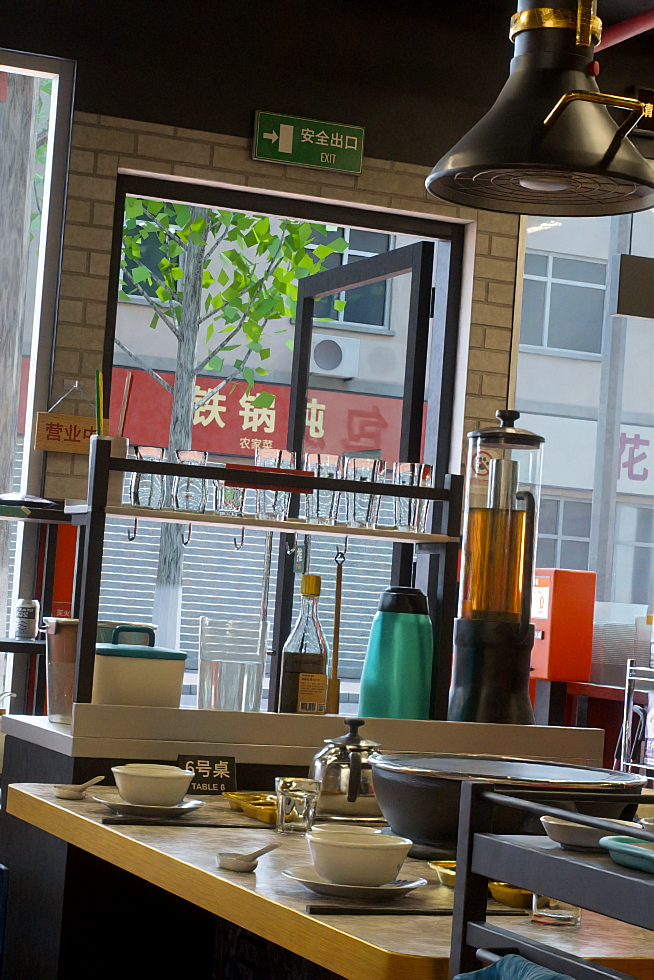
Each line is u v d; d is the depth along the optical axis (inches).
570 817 64.38
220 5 254.41
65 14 247.03
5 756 140.09
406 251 276.90
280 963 103.39
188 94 252.62
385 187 262.23
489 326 267.44
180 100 252.22
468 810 70.13
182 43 252.46
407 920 79.62
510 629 139.79
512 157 100.20
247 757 129.07
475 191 109.96
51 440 243.89
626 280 271.66
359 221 264.65
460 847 70.43
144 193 253.97
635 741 238.90
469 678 140.15
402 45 263.51
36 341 246.73
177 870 93.04
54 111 248.17
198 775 123.99
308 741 130.62
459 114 266.33
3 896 124.49
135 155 250.04
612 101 100.32
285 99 257.37
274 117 255.80
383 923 78.43
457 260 269.74
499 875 67.97
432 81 264.99
